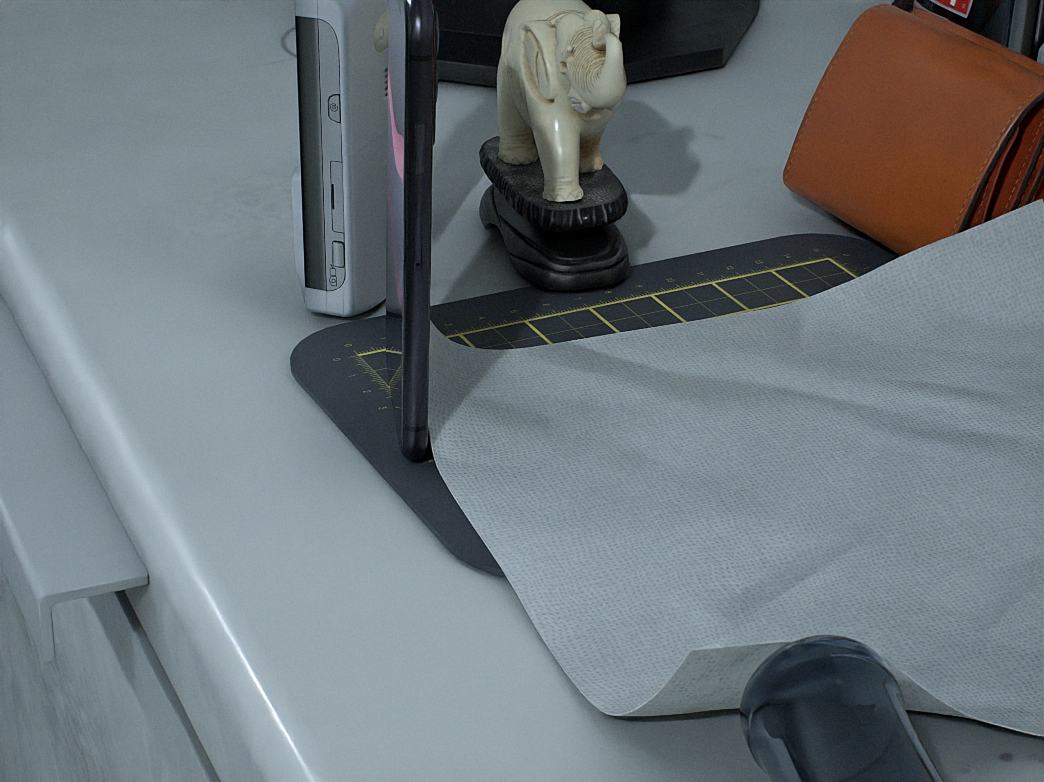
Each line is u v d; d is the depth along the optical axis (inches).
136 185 36.45
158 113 39.19
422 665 25.06
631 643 25.39
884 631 25.69
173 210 35.63
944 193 32.70
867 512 27.84
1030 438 29.45
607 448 28.99
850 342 31.75
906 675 23.22
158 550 27.47
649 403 30.07
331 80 30.45
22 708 40.86
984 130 32.39
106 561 28.01
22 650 39.68
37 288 33.27
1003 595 26.40
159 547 27.49
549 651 25.35
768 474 28.50
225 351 31.50
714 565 26.75
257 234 34.91
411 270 27.11
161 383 30.64
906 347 31.65
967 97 32.83
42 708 38.66
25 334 33.07
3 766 44.61
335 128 30.75
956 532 27.59
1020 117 32.05
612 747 23.85
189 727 28.27
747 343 31.65
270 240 34.73
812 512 27.75
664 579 26.47
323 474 28.63
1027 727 23.92
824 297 32.71
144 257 34.10
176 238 34.72
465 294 33.24
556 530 27.22
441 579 26.58
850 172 34.32
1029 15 36.60
